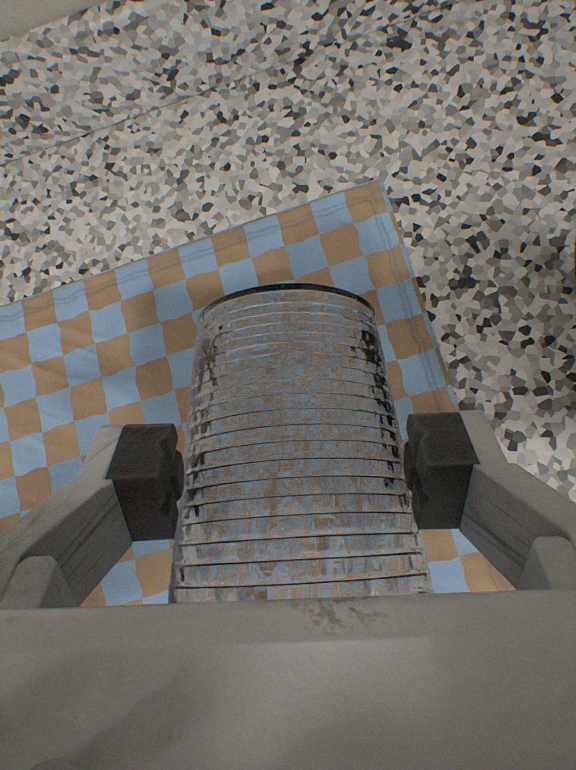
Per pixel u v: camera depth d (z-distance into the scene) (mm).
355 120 292
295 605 68
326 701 58
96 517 97
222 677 60
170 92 302
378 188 281
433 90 289
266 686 60
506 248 266
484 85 285
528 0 291
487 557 103
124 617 67
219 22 270
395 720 56
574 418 245
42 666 62
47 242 307
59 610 69
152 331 285
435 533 243
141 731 56
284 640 64
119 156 311
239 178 296
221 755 55
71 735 56
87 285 296
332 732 56
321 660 62
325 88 299
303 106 299
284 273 280
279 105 301
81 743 56
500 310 260
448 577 239
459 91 286
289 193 290
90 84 284
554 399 248
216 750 55
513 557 97
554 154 271
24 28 263
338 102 296
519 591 69
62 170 315
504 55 286
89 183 310
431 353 260
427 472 99
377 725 56
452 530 242
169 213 298
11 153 314
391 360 262
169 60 283
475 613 66
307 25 284
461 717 56
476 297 263
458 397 255
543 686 59
